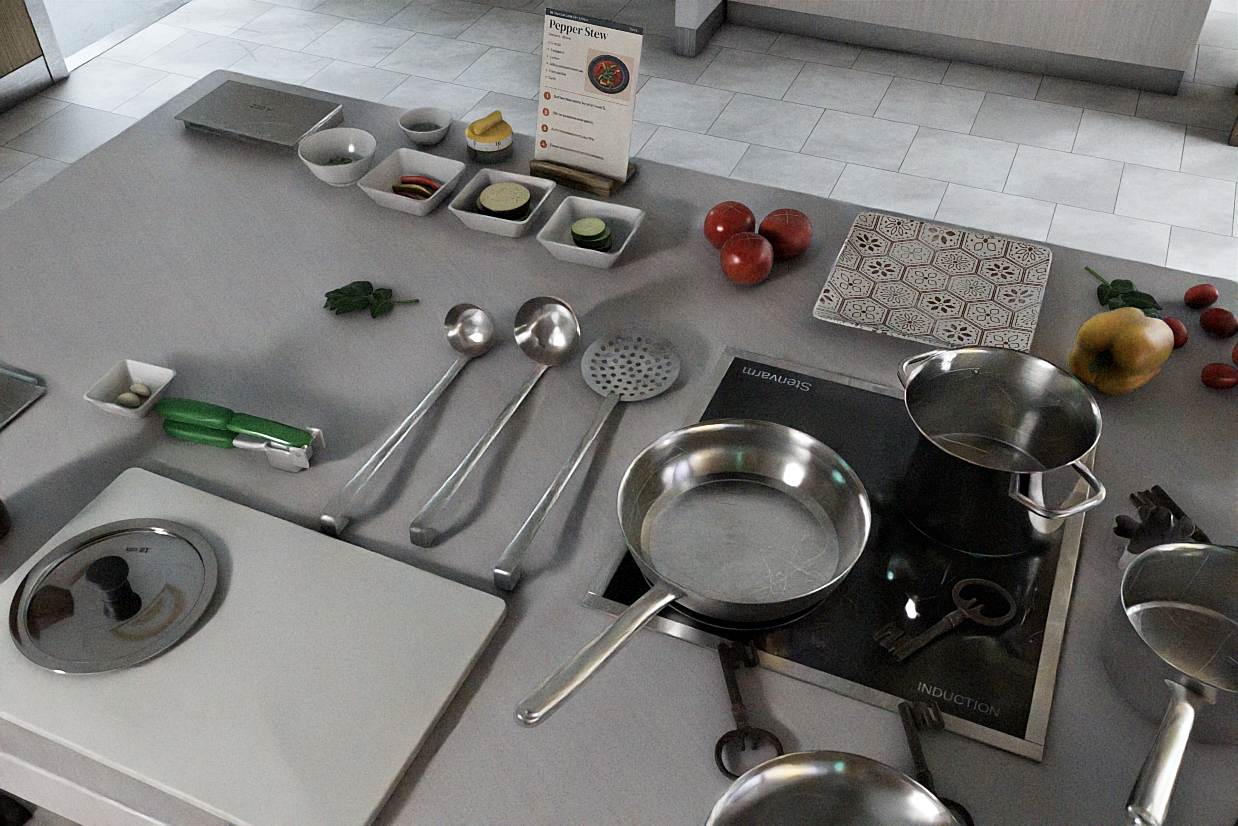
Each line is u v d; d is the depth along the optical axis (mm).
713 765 976
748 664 1041
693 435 1195
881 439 1261
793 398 1312
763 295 1461
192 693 1018
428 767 977
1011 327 1394
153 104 3791
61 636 1063
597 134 1630
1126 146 3533
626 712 1014
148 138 1768
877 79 3878
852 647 1059
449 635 1061
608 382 1340
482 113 3734
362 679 1027
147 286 1487
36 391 1328
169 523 1157
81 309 1452
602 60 1583
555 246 1486
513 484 1220
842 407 1300
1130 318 1282
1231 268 3062
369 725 992
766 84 3862
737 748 987
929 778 952
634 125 3667
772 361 1361
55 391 1338
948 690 1025
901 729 1000
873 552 1143
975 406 1230
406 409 1309
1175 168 3435
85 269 1516
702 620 1083
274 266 1518
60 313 1446
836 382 1332
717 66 3962
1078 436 1148
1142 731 997
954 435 1255
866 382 1331
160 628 1069
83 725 997
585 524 1177
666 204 1620
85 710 1007
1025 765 974
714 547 1143
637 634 1076
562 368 1360
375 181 1621
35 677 1033
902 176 3423
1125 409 1298
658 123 3675
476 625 1069
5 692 1022
